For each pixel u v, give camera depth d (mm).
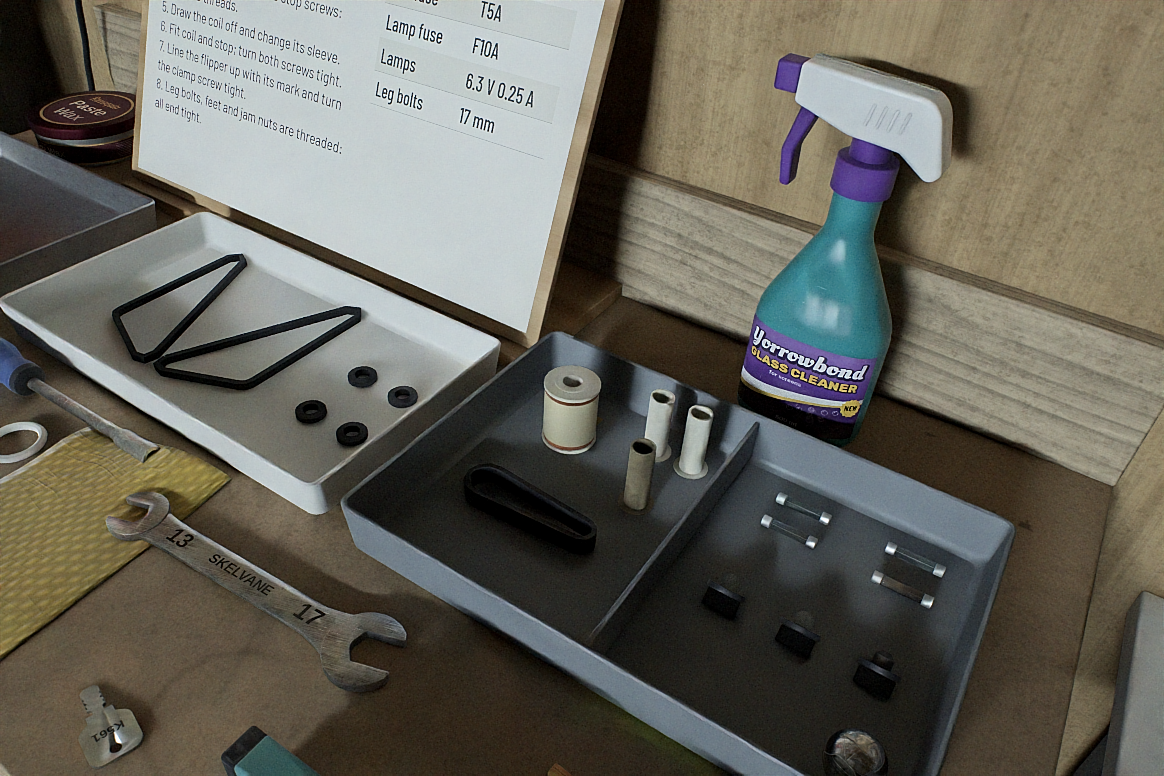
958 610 442
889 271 540
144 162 740
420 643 412
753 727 383
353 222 637
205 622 413
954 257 531
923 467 534
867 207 457
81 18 835
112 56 884
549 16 526
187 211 713
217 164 696
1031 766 380
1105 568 580
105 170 790
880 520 490
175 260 664
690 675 403
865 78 425
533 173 553
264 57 647
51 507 462
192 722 373
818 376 510
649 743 379
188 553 439
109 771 353
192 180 714
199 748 364
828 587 449
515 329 585
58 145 779
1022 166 483
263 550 450
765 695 396
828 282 483
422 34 574
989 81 471
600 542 464
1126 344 483
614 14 506
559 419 504
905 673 410
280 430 519
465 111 569
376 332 606
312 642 403
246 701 382
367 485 448
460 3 554
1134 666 522
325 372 566
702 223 597
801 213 572
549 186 550
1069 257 494
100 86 957
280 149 658
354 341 596
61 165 739
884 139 433
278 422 524
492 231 578
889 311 499
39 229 691
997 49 461
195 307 608
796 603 440
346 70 611
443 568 406
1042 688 413
